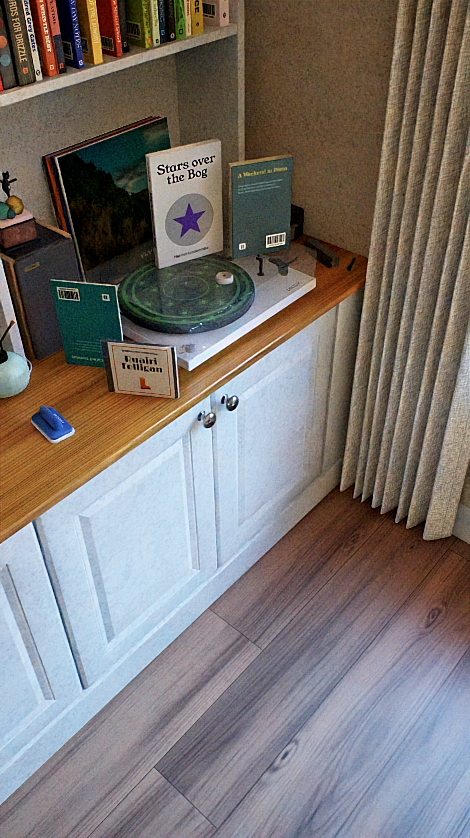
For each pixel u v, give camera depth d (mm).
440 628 1854
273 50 1681
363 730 1657
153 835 1497
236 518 1816
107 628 1579
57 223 1596
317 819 1516
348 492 2211
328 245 1852
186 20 1418
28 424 1347
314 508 2164
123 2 1304
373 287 1719
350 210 1765
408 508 2102
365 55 1534
